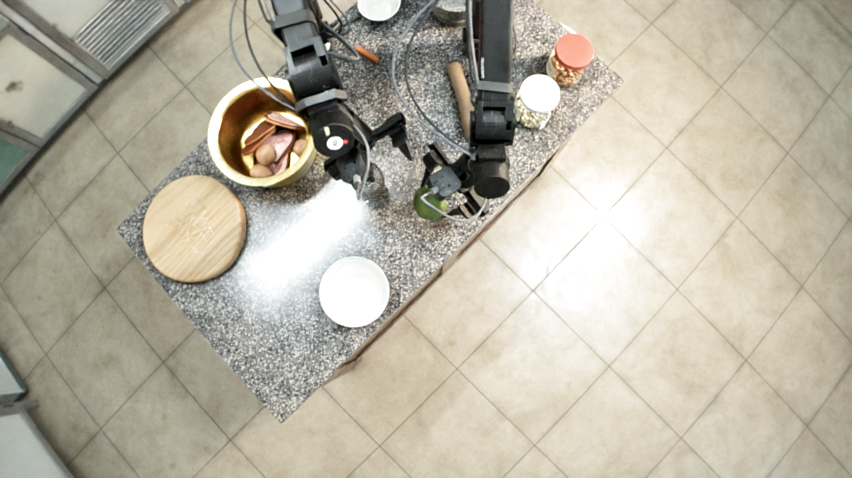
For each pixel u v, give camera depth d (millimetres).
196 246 1089
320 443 1843
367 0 1190
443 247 1120
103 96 2057
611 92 1172
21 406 1731
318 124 748
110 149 2019
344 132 756
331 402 1865
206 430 1850
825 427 1827
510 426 1848
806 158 1994
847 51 2073
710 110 2025
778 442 1823
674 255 1937
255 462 1832
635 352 1884
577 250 1943
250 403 1865
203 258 1085
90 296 1927
